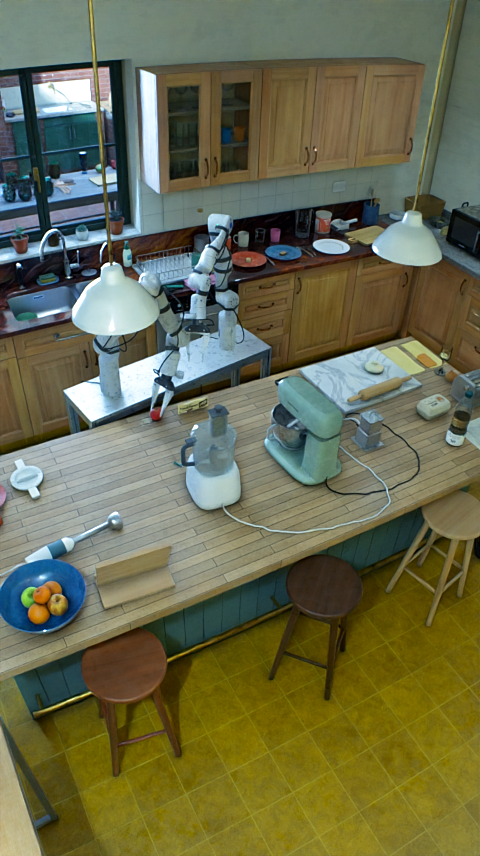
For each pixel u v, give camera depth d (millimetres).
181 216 4260
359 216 4997
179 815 2382
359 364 3291
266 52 3837
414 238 2286
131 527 2402
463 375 3041
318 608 2433
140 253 4265
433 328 4902
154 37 3466
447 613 3172
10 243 3981
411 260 2292
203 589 2190
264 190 4449
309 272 4336
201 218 4344
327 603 2454
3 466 2640
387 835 2336
